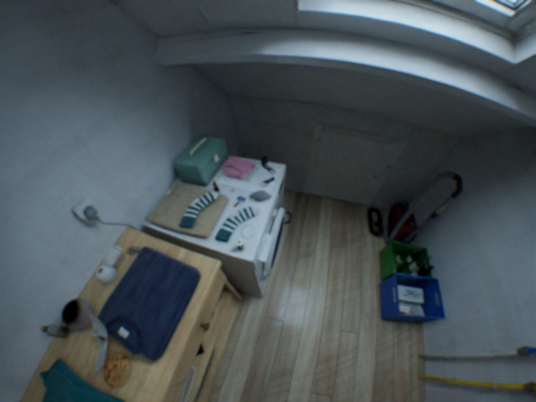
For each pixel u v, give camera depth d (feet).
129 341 1.256
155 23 1.735
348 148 4.824
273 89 3.736
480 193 2.861
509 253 1.965
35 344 0.989
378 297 4.113
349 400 2.606
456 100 2.181
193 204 2.555
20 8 0.595
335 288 4.348
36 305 1.090
